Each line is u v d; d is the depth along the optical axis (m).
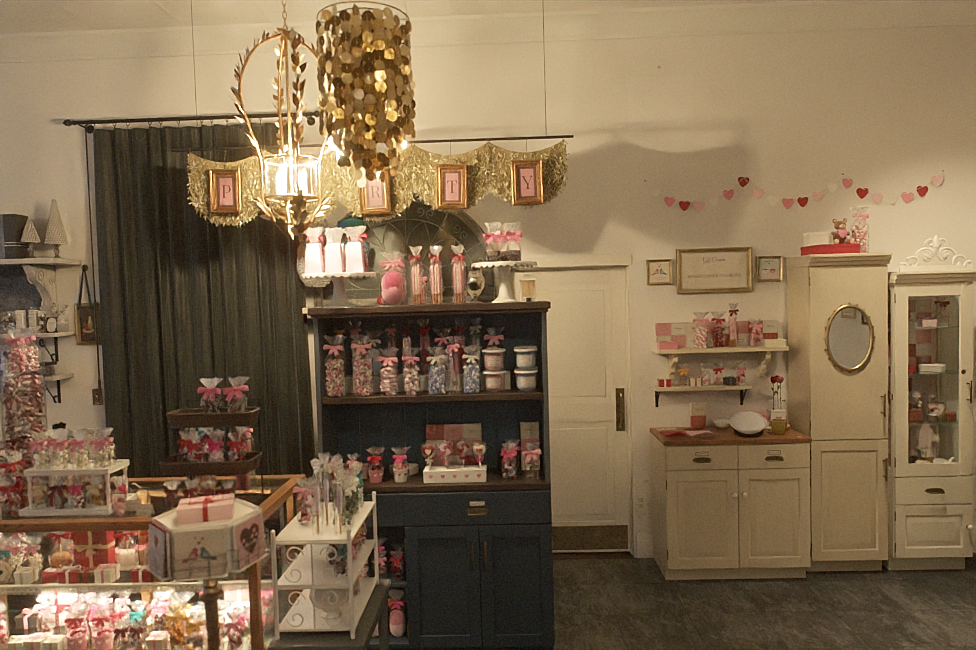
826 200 4.609
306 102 4.676
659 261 4.645
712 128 4.608
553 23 4.542
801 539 4.271
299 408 4.626
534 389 3.546
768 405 4.685
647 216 4.648
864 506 4.345
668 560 4.301
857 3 4.435
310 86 4.670
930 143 4.572
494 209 4.675
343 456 3.744
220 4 4.241
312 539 2.595
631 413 4.712
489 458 3.722
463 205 3.813
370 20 2.493
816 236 4.444
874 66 4.559
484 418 3.712
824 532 4.365
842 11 4.484
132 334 4.646
